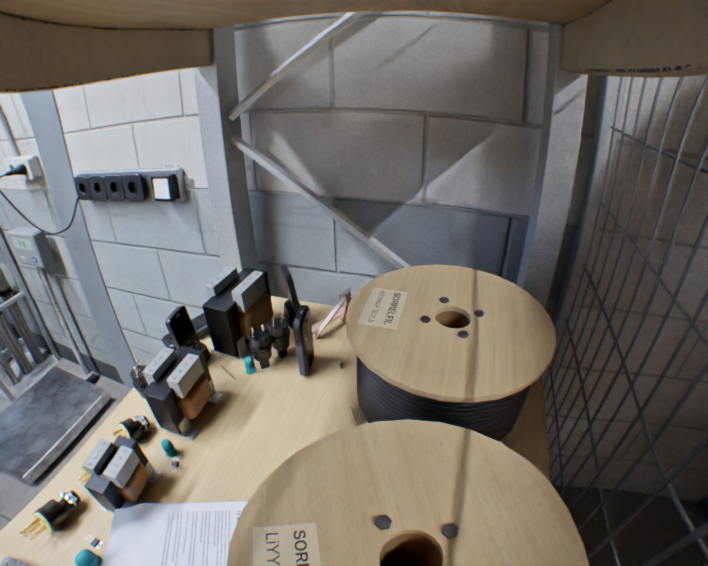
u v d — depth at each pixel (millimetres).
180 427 563
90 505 447
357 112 777
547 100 601
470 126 728
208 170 817
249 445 572
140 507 444
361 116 780
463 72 677
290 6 491
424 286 646
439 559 294
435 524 301
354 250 946
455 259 883
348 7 526
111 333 1467
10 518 1065
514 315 570
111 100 912
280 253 1011
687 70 206
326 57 732
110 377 1694
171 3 359
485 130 723
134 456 451
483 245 847
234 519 457
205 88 719
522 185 755
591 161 670
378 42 690
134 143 965
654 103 425
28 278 1528
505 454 362
